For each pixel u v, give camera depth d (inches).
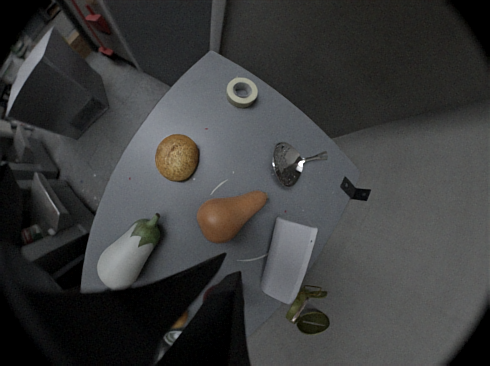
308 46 10.94
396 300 4.28
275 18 9.49
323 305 8.46
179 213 9.73
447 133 4.68
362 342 3.99
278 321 10.45
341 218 12.74
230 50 16.80
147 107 39.53
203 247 10.10
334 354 4.60
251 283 10.92
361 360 2.97
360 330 4.77
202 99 9.86
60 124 21.28
